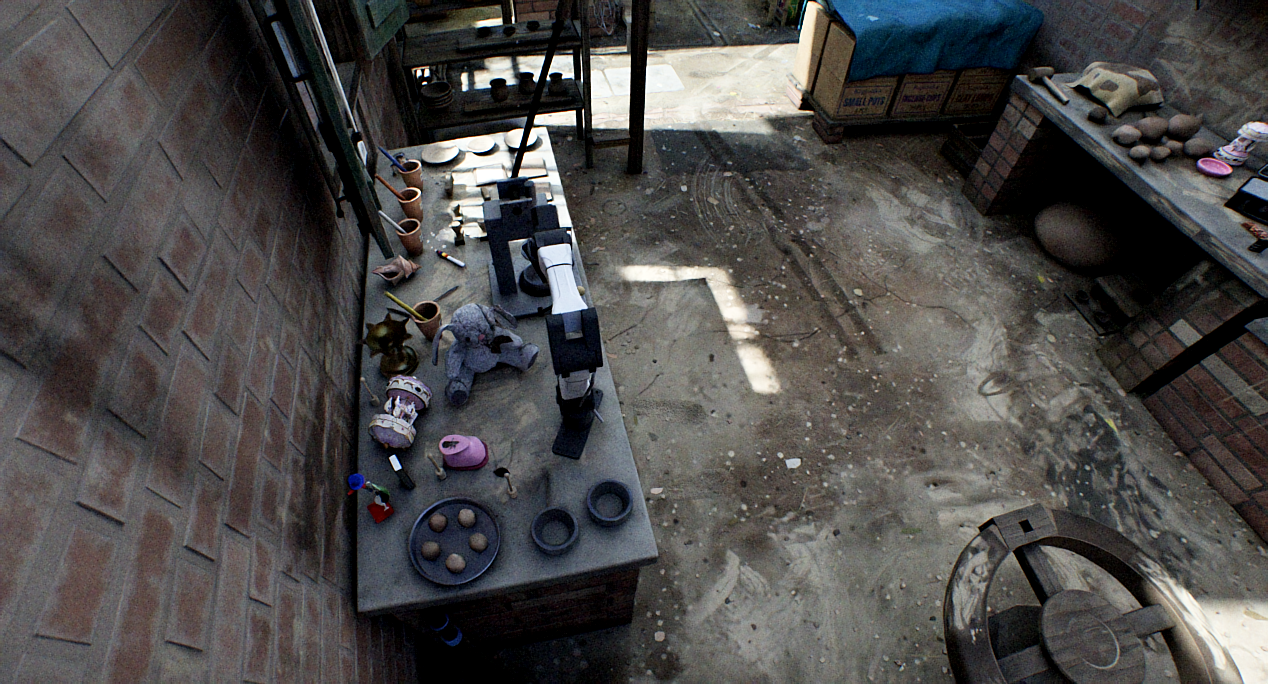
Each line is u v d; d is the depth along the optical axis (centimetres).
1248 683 176.4
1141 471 223.0
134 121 69.5
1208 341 215.9
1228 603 191.4
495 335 144.5
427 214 187.3
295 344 115.3
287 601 91.1
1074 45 299.8
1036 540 162.6
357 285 167.6
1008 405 243.4
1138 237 286.9
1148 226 280.5
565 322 105.3
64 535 50.0
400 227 168.2
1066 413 240.8
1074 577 197.8
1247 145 234.5
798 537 210.1
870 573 201.5
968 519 212.7
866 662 183.5
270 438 97.1
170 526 65.5
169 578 63.4
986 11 303.5
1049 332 268.8
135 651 55.6
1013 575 199.2
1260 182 206.1
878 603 195.1
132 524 59.1
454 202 180.3
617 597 156.9
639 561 123.0
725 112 377.3
